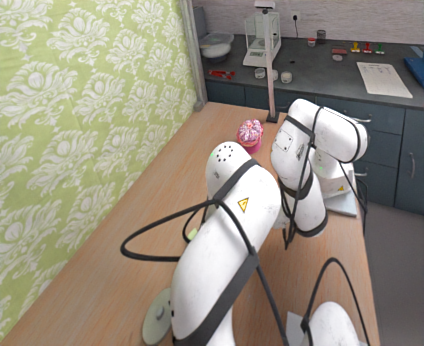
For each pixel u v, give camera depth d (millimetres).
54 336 400
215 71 1182
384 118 937
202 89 1013
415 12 1389
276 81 1082
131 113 672
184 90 932
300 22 1644
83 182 536
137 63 695
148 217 583
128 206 613
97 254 513
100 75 578
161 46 799
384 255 943
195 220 570
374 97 918
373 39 1515
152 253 509
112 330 403
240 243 245
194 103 1005
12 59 414
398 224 1048
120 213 596
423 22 1391
